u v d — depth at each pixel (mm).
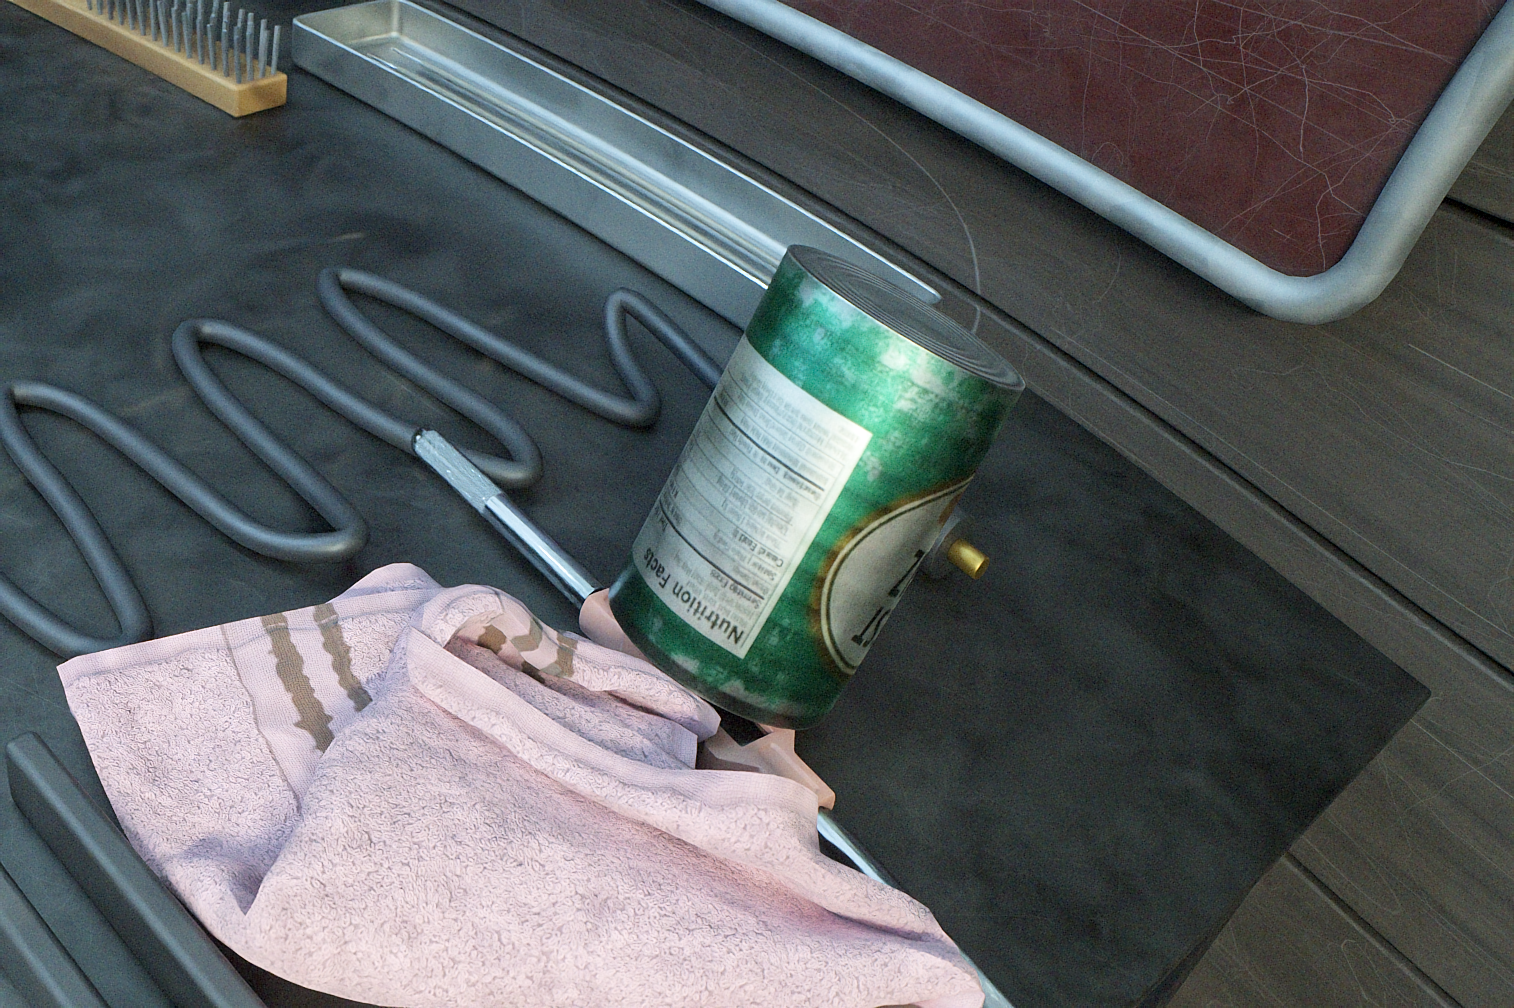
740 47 659
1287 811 415
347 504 469
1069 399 601
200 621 456
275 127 669
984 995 342
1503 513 455
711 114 696
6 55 728
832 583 380
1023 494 508
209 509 478
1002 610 468
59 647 441
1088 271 562
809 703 407
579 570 455
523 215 619
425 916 347
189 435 514
